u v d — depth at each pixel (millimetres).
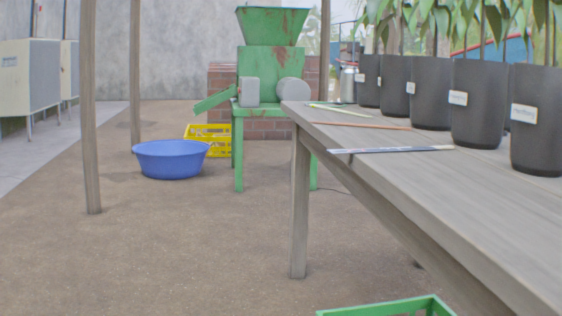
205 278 1557
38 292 1336
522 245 372
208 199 2422
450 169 651
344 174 962
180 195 2472
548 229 406
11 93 3664
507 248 367
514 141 638
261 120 4071
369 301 1424
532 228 411
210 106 2782
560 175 612
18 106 3702
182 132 4408
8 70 3614
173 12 7077
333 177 2923
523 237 390
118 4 6906
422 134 947
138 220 2073
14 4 3997
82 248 1722
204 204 2339
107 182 2658
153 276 1545
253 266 1666
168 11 7061
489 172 637
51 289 1371
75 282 1443
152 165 2713
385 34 1420
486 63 756
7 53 3578
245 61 2726
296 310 1370
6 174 2716
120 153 3442
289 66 2771
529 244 373
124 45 7067
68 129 4493
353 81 1458
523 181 588
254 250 1806
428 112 982
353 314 1127
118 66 7124
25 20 4392
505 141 897
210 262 1684
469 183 577
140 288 1454
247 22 2635
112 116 5455
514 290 315
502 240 386
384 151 760
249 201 2411
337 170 1017
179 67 7282
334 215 2229
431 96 971
